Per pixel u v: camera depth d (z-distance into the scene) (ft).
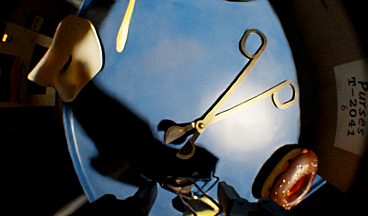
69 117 0.484
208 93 0.392
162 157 0.419
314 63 0.278
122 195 0.457
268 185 0.290
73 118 0.497
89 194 0.465
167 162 0.416
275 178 0.274
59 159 3.562
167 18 0.410
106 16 0.462
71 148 0.458
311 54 0.283
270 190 0.266
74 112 0.494
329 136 0.196
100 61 0.408
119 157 0.449
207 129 0.394
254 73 0.366
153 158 0.424
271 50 0.349
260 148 0.362
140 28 0.428
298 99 0.330
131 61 0.433
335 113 0.172
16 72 1.124
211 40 0.387
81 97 0.482
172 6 0.407
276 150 0.349
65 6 3.610
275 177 0.277
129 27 0.436
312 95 0.310
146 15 0.424
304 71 0.318
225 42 0.380
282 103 0.346
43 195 2.069
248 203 0.167
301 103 0.326
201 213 0.288
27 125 2.342
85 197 0.451
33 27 1.543
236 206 0.169
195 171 0.338
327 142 0.203
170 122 0.412
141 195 0.234
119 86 0.442
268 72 0.355
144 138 0.428
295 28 0.313
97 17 0.474
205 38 0.390
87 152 0.484
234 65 0.377
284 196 0.216
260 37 0.355
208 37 0.389
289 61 0.334
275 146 0.351
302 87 0.324
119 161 0.449
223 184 0.291
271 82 0.354
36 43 1.755
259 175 0.359
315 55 0.257
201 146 0.397
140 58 0.427
